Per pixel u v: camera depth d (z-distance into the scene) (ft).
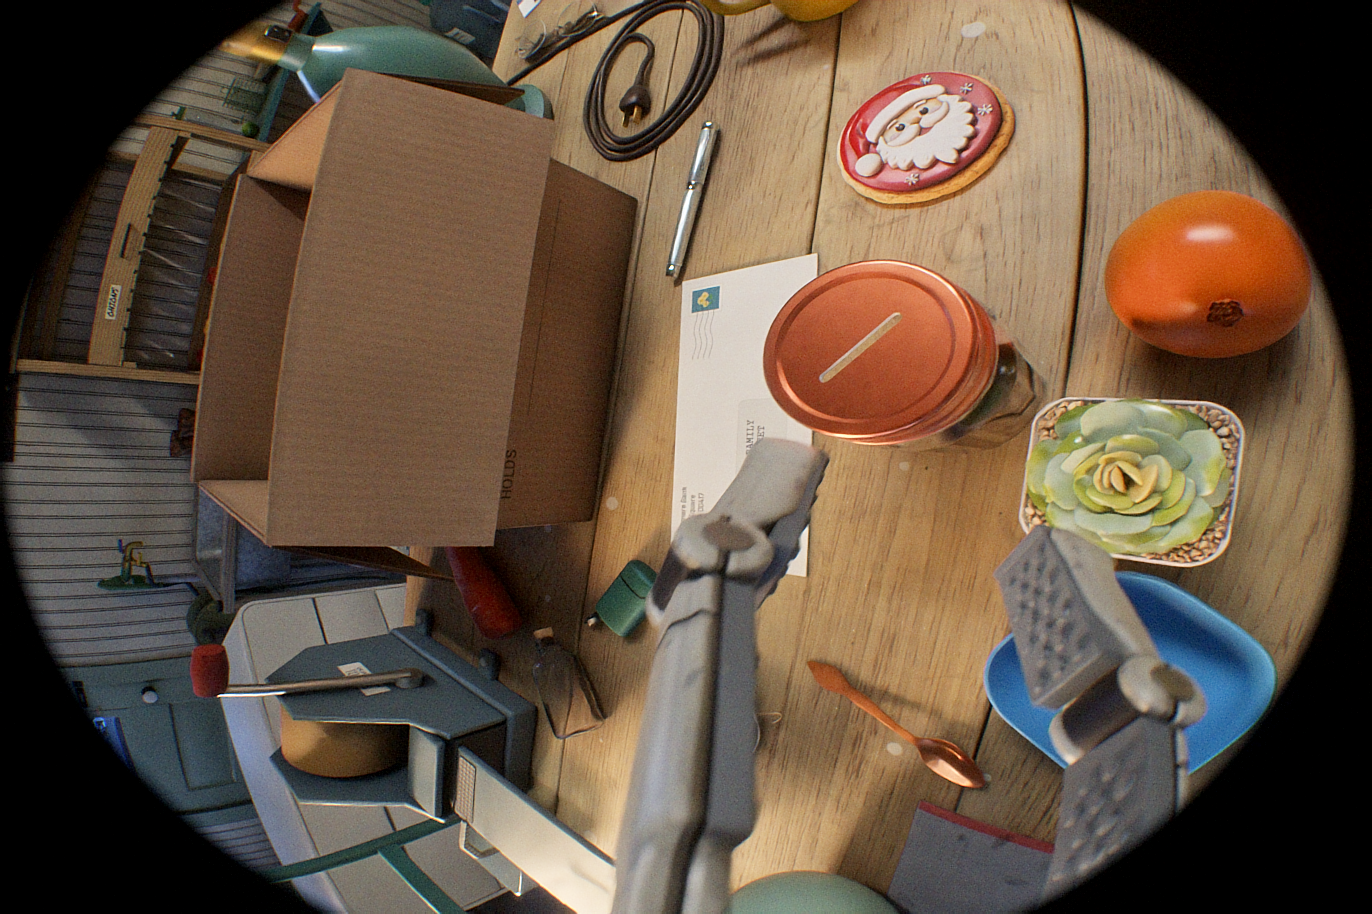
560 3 1.805
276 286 1.524
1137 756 0.167
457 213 1.021
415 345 1.017
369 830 3.003
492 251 1.060
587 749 1.496
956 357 0.549
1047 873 0.782
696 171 1.312
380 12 6.514
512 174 1.058
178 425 5.429
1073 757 0.209
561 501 1.433
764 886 0.908
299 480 0.949
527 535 1.699
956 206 0.978
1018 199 0.912
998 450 0.924
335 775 1.496
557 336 1.351
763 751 1.162
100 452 5.407
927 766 0.951
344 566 7.381
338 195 0.922
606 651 1.467
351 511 0.995
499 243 1.064
